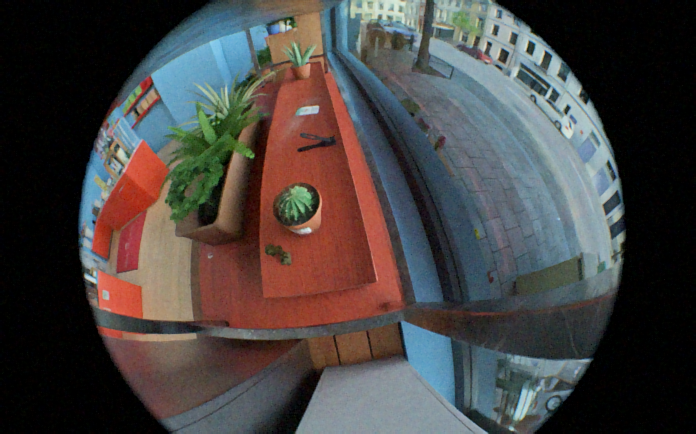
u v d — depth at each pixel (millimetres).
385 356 527
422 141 851
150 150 1162
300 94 597
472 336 95
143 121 1098
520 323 52
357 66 1337
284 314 438
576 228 1352
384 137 858
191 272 620
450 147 1695
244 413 114
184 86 1117
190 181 310
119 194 802
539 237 1305
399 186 744
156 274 1146
